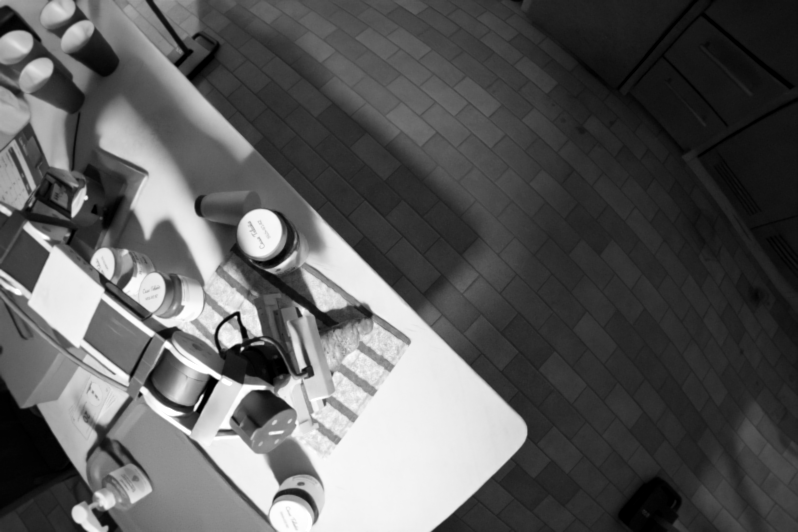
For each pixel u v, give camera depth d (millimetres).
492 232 1354
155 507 528
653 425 1236
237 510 532
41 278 257
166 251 600
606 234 1350
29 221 252
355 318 577
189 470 542
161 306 479
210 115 637
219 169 620
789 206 1015
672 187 1379
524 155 1398
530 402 1265
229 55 1488
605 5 1081
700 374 1260
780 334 1271
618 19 1087
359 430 556
